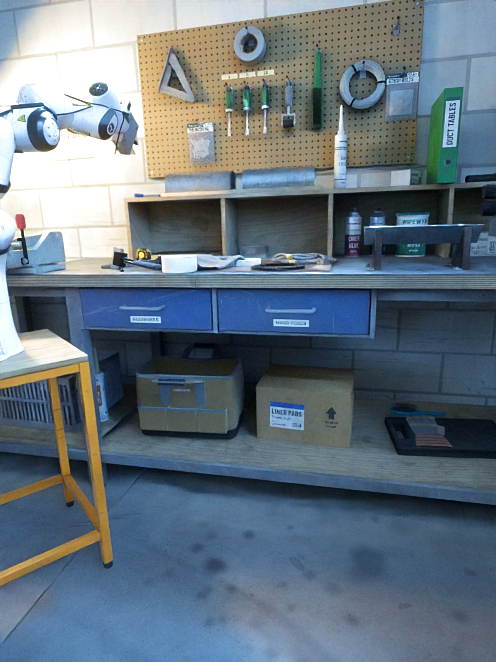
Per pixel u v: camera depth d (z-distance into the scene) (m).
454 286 1.182
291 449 1.603
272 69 1.822
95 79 2.016
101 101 1.488
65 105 1.297
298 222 1.935
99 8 1.935
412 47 1.691
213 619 1.125
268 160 1.916
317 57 1.755
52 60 2.039
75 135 2.099
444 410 1.890
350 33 1.726
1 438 1.766
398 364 2.026
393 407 1.900
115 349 2.352
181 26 1.877
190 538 1.417
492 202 1.243
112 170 2.106
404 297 1.260
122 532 1.454
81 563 1.325
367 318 1.282
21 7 2.013
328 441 1.612
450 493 1.376
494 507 1.525
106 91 1.483
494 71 1.666
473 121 1.721
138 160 2.066
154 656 1.033
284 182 1.772
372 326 1.287
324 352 2.092
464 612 1.124
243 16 1.813
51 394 1.480
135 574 1.277
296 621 1.112
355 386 2.099
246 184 1.809
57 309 2.371
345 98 1.756
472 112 1.715
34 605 1.190
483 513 1.496
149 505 1.590
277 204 1.936
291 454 1.569
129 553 1.360
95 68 2.003
